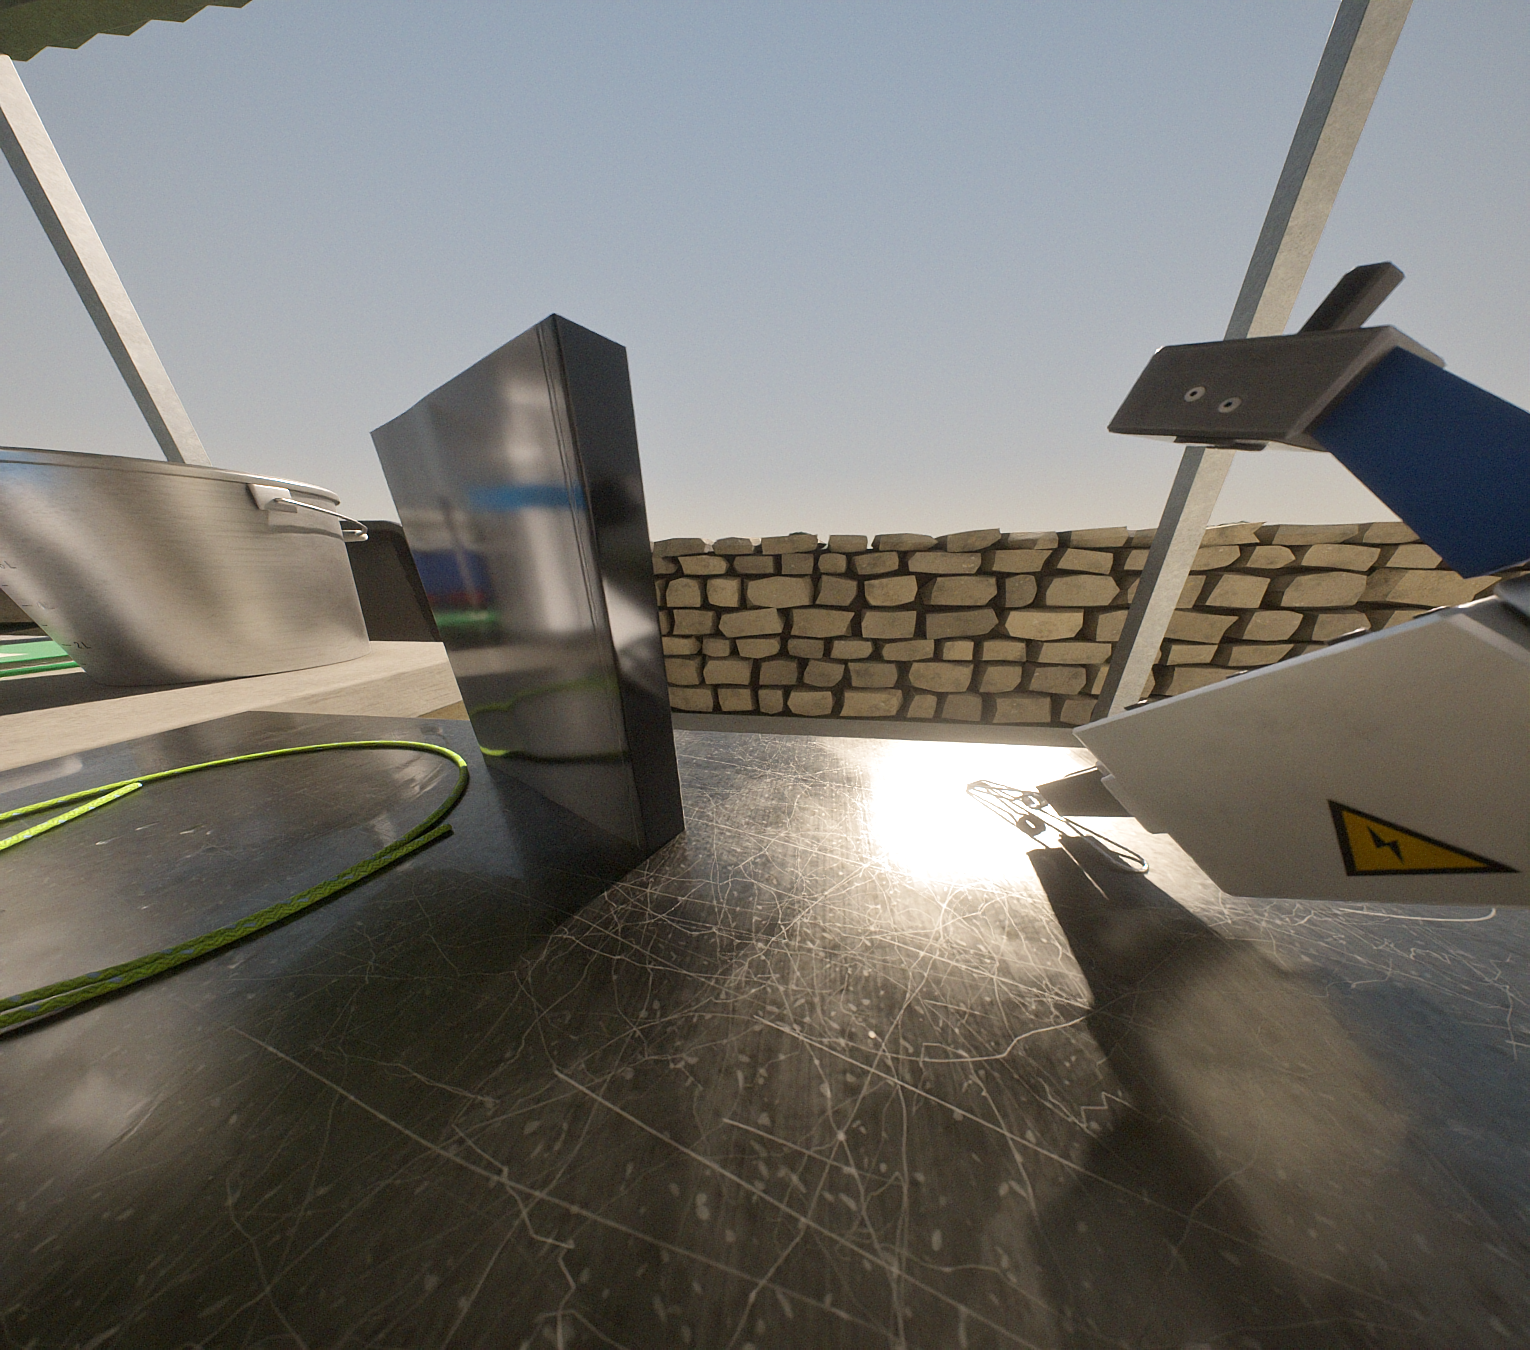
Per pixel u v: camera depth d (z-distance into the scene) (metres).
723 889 0.142
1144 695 1.794
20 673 0.468
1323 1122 0.081
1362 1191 0.072
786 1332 0.060
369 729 0.292
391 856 0.157
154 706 0.350
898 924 0.128
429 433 0.145
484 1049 0.095
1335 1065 0.091
